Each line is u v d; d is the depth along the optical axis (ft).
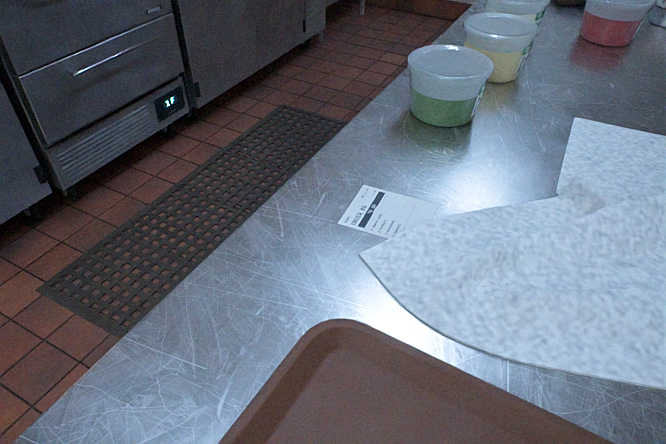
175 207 6.467
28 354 4.805
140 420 1.250
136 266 5.670
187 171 7.101
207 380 1.336
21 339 4.930
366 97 8.872
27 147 5.524
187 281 1.602
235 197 6.664
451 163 2.119
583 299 1.480
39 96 5.298
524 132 2.316
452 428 1.228
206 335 1.445
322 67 9.778
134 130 6.708
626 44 3.108
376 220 1.834
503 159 2.145
